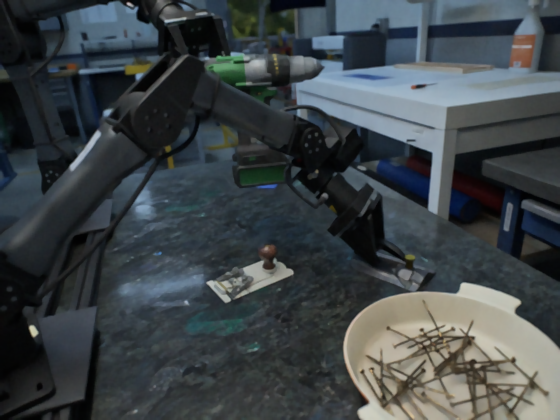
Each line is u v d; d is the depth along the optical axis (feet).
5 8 2.422
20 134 17.130
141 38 18.000
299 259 2.531
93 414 1.571
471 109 3.349
